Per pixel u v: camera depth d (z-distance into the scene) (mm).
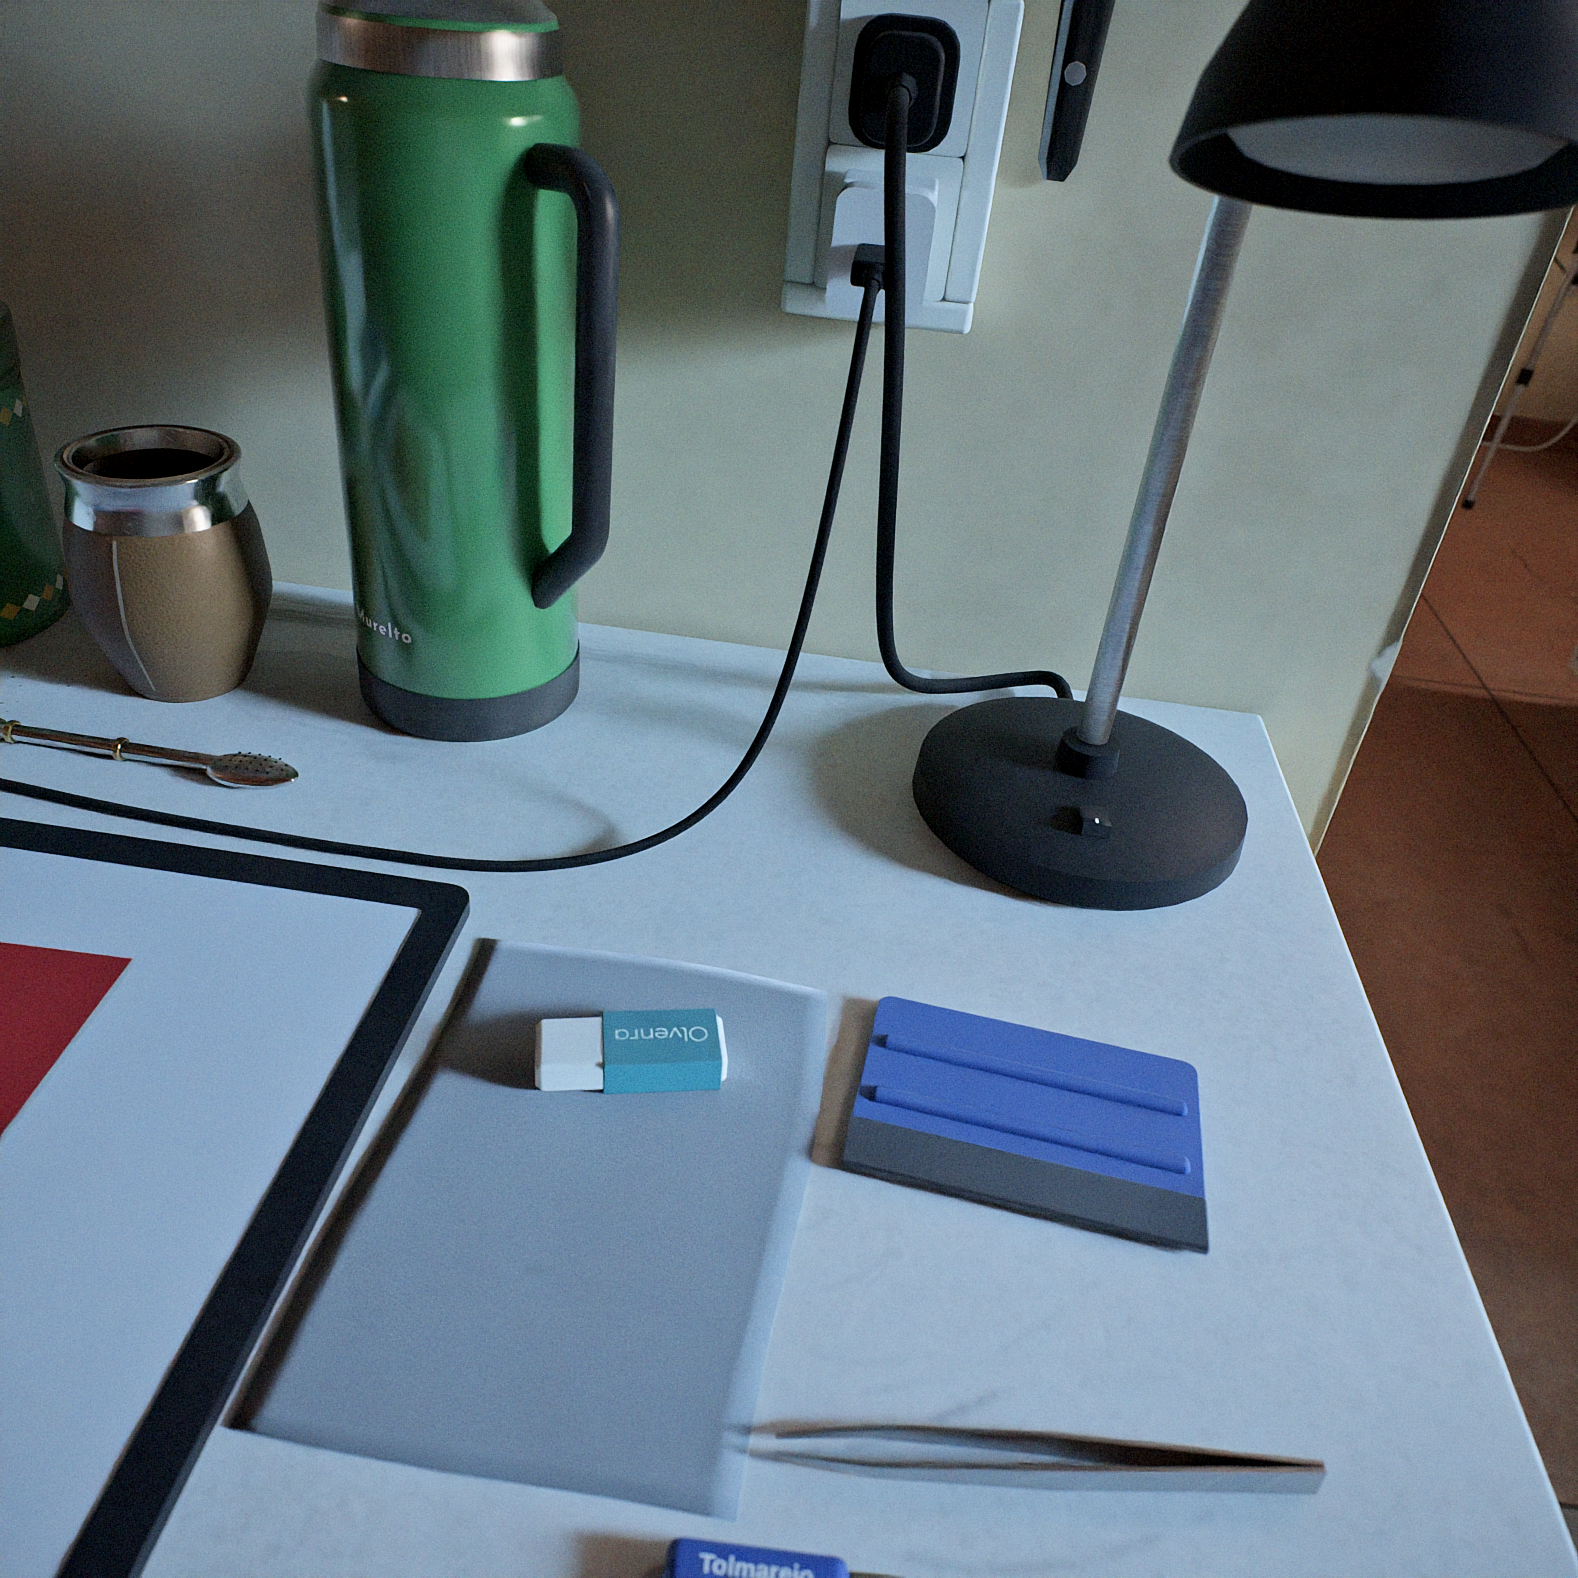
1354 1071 412
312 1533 271
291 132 520
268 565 529
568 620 525
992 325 528
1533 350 3050
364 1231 331
